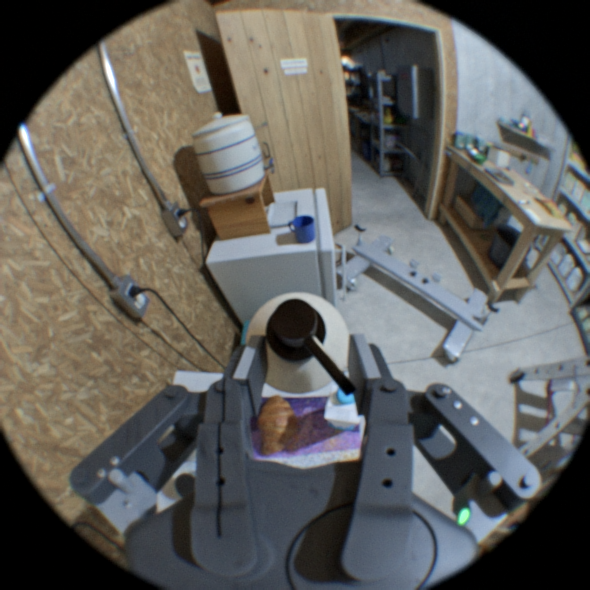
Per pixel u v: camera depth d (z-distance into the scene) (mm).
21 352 190
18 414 142
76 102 218
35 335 232
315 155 1475
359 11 626
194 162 858
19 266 197
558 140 752
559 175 995
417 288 1423
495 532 298
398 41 1342
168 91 571
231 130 612
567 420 344
